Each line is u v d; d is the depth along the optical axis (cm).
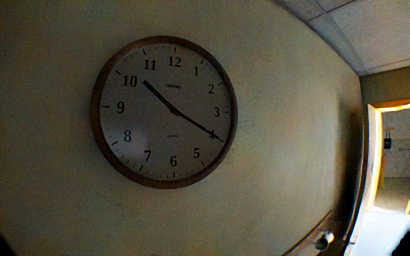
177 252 27.8
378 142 191.3
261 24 48.8
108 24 27.2
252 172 39.7
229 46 40.6
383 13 39.2
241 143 38.9
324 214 63.9
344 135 81.8
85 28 25.0
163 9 33.2
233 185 36.5
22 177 16.1
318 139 59.7
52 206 18.2
